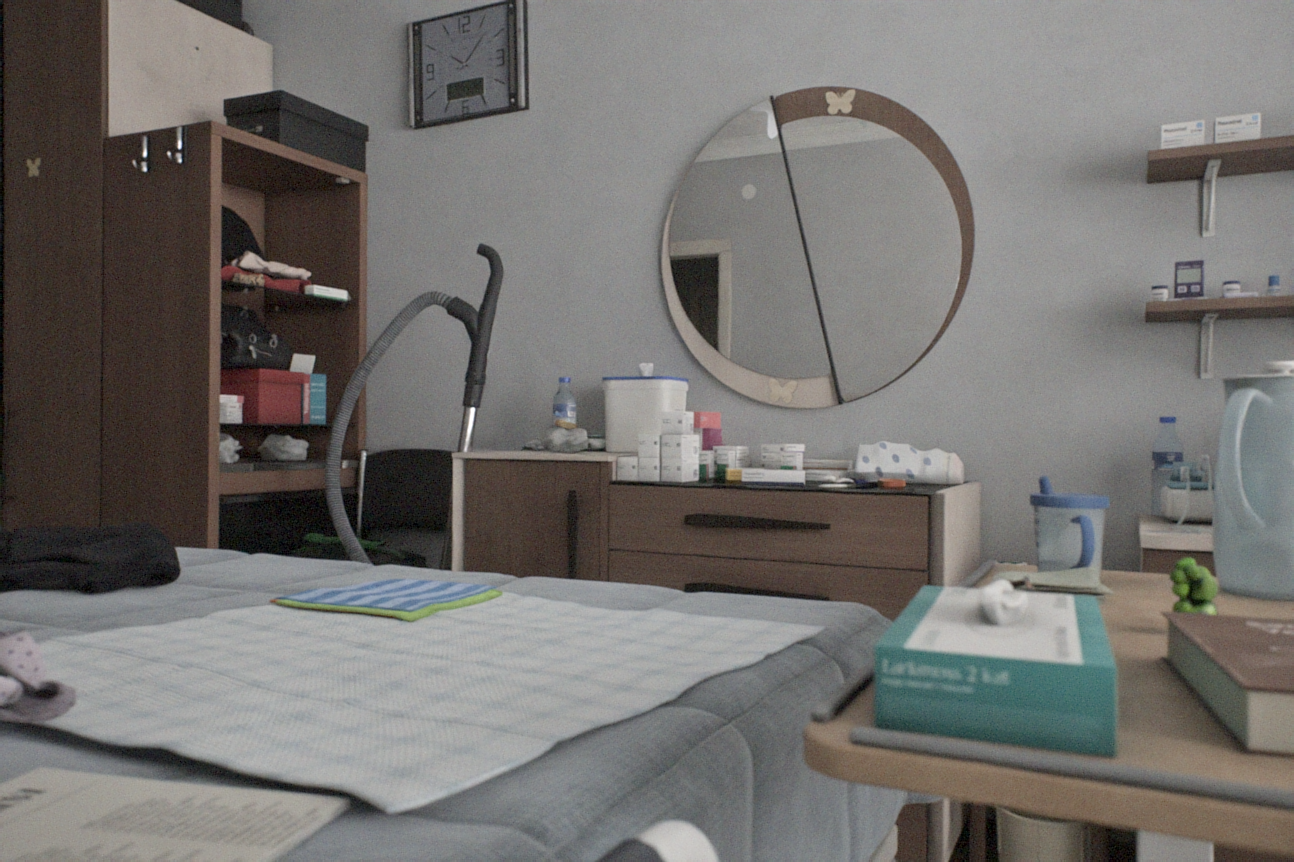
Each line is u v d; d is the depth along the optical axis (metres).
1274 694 0.497
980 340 2.418
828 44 2.583
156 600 1.278
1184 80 2.238
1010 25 2.394
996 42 2.407
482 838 0.537
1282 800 0.424
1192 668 0.623
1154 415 2.258
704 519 2.143
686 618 1.111
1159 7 2.261
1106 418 2.299
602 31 2.866
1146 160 2.269
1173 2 2.249
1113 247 2.296
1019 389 2.379
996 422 2.401
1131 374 2.278
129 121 2.916
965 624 0.589
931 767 0.483
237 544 2.745
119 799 0.566
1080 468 2.322
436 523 3.015
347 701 0.769
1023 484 2.374
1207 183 2.211
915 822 1.987
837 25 2.573
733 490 2.155
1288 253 2.153
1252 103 2.183
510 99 2.961
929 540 2.019
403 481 3.083
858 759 0.498
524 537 2.381
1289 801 0.423
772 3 2.649
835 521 2.059
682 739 0.723
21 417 2.986
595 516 2.299
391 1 3.193
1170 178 2.216
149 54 2.974
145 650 0.940
